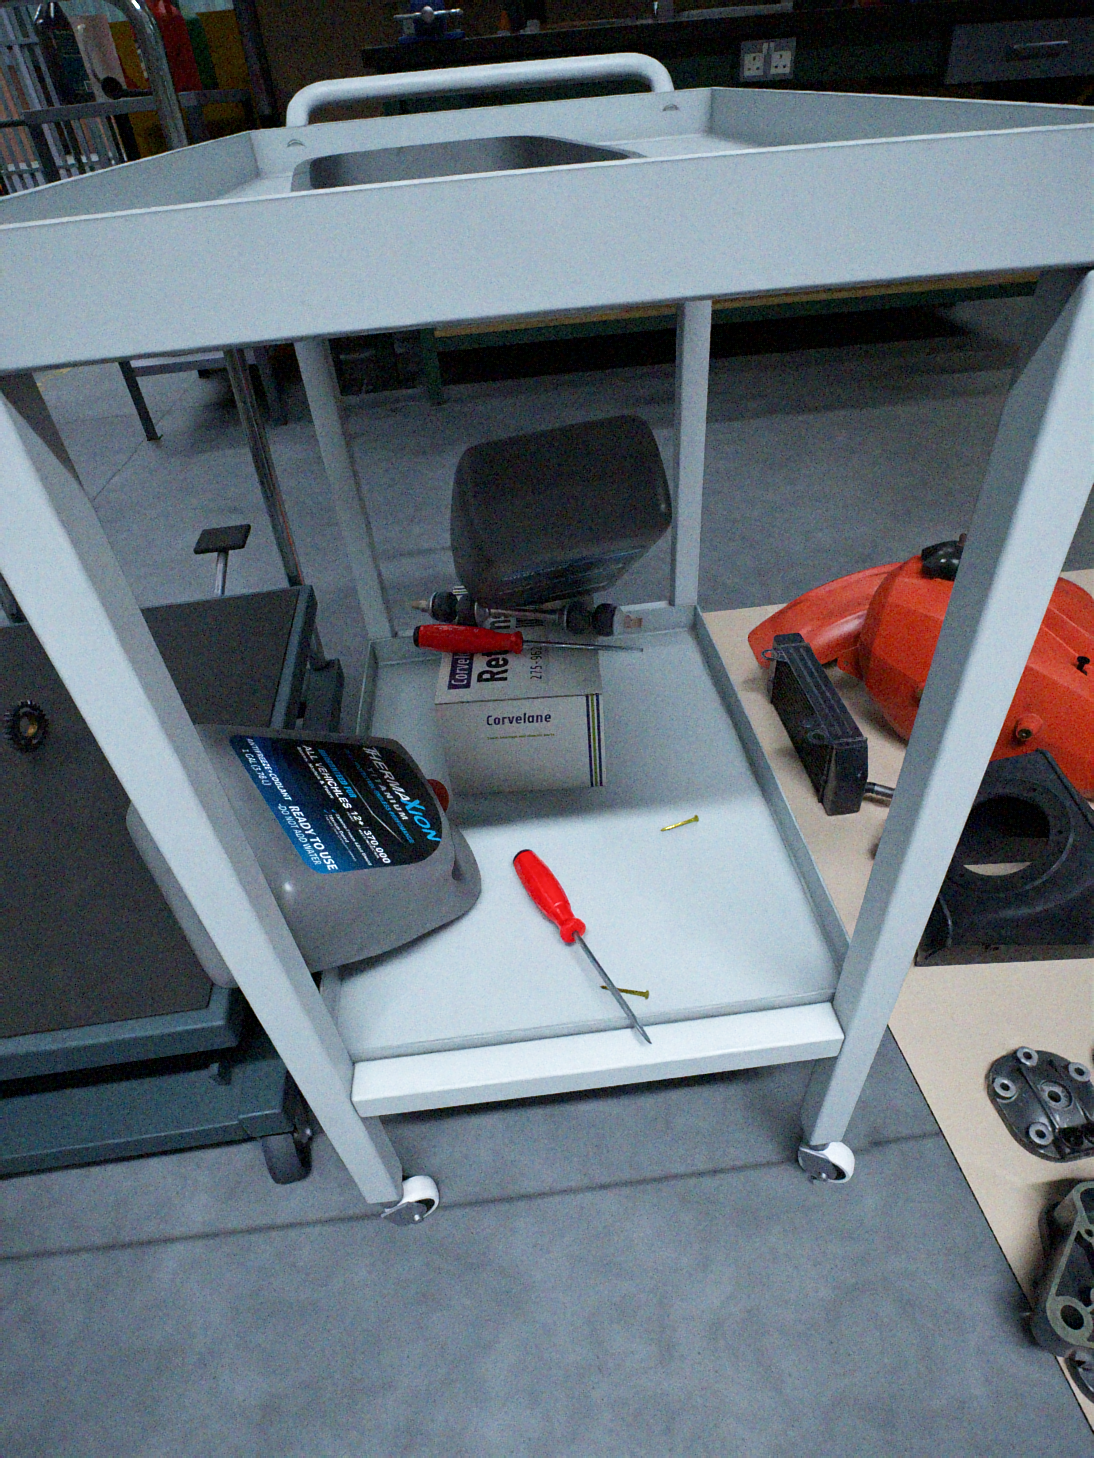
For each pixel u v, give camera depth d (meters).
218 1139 0.701
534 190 0.231
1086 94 5.178
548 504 0.639
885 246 0.249
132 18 0.789
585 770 0.812
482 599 0.755
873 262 0.251
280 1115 0.688
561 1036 0.595
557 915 0.670
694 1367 0.647
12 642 1.031
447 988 0.658
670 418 2.328
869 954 0.516
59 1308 0.708
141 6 0.786
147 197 0.455
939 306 3.089
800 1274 0.692
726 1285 0.690
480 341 2.459
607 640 1.032
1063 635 1.068
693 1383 0.639
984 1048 0.830
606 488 0.646
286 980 0.467
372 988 0.663
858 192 0.239
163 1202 0.774
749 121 0.623
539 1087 0.578
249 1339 0.682
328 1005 0.635
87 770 0.821
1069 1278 0.625
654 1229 0.727
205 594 1.712
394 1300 0.698
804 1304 0.674
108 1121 0.697
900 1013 0.867
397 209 0.231
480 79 0.734
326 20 2.431
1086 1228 0.637
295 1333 0.684
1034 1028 0.842
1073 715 0.996
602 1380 0.645
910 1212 0.722
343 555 1.804
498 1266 0.713
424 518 1.923
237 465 2.288
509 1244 0.726
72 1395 0.658
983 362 2.535
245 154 0.672
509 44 1.978
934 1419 0.610
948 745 0.394
